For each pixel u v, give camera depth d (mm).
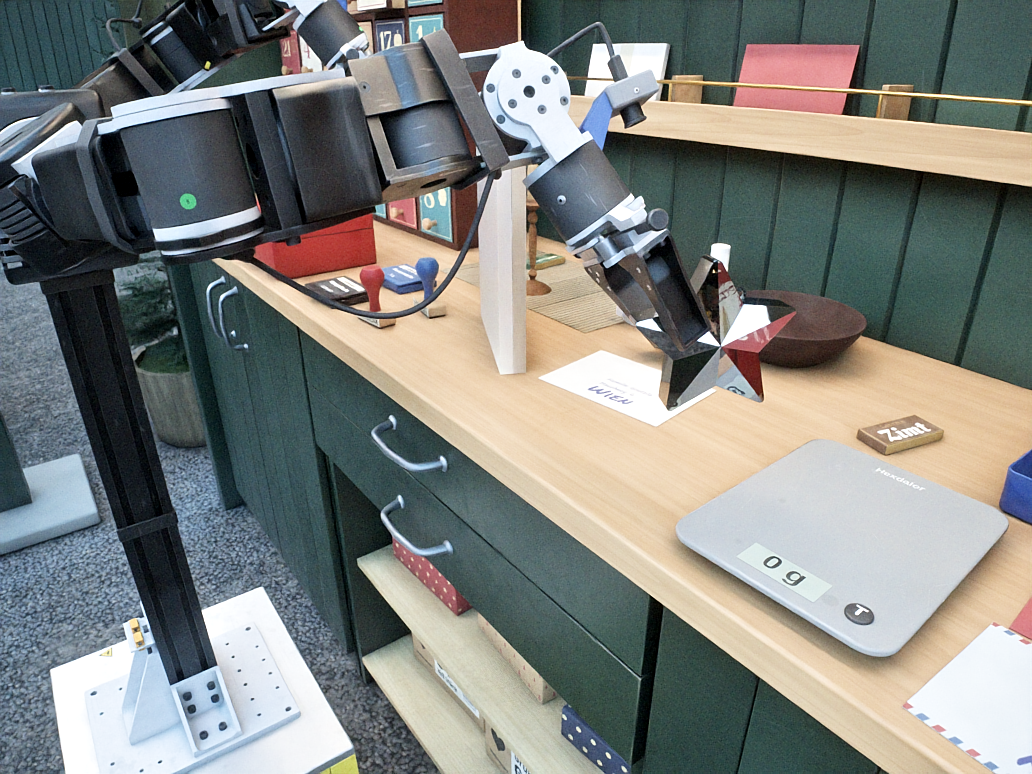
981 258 768
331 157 377
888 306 873
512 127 440
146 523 760
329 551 1382
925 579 458
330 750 858
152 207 353
